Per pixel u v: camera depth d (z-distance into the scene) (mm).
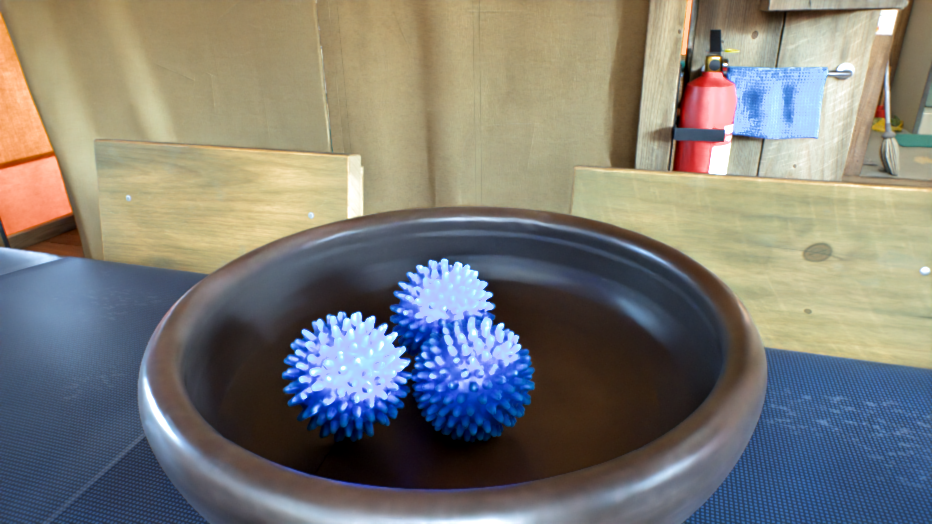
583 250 418
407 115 1496
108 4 1624
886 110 3616
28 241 2867
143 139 1718
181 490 220
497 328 319
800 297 602
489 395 299
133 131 1717
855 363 472
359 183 743
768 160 1380
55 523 346
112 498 362
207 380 317
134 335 537
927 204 555
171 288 619
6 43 2732
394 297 440
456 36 1369
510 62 1366
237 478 201
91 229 1815
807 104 1260
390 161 1551
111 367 491
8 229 2823
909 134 4644
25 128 2852
